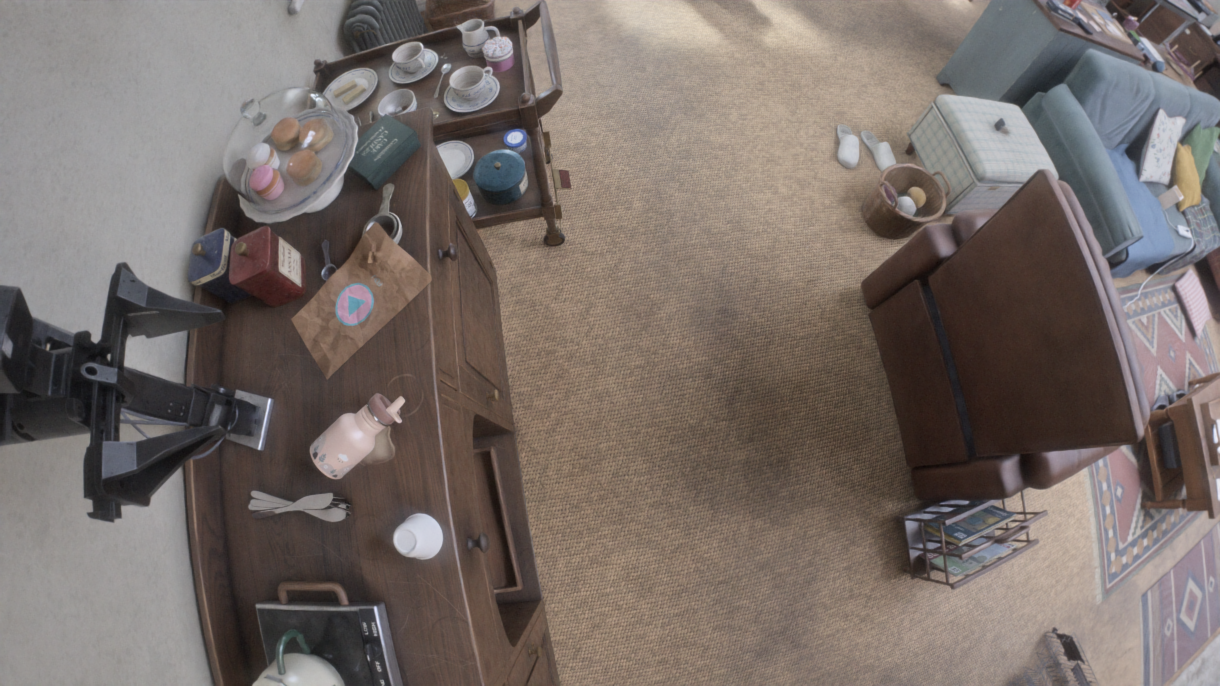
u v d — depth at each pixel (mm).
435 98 1081
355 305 735
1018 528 1086
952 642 1325
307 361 710
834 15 2178
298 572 617
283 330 725
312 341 718
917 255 1260
